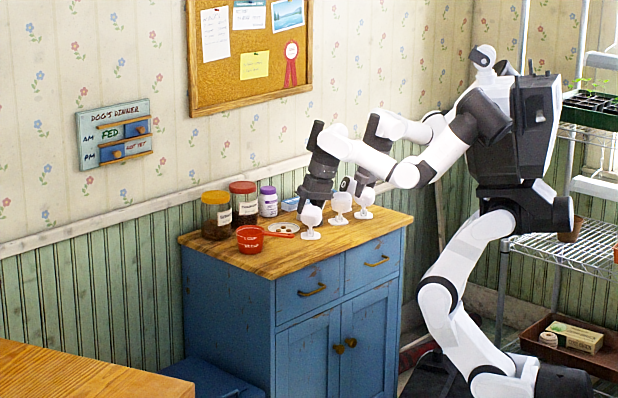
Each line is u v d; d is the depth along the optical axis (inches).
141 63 111.63
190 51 115.85
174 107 116.81
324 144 114.43
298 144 134.96
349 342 124.59
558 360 143.02
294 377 119.90
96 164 109.57
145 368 122.88
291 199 131.06
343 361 126.30
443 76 157.29
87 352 115.14
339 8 134.75
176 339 125.63
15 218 103.97
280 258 114.64
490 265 168.56
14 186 102.97
